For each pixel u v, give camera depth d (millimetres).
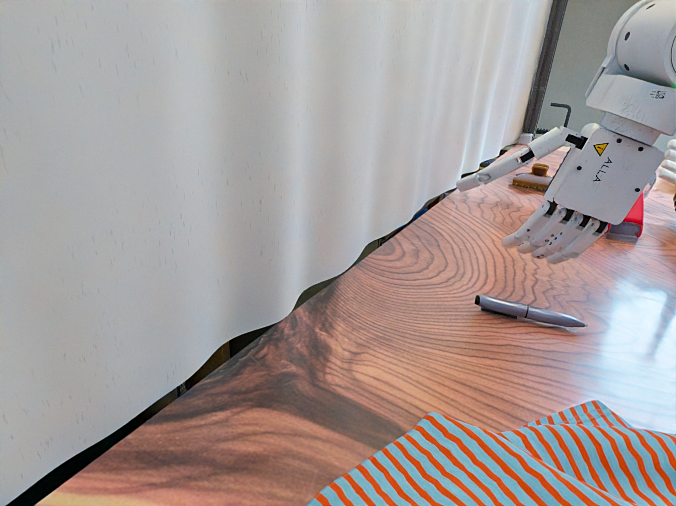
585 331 554
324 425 408
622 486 367
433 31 694
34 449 341
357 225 653
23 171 282
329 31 492
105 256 340
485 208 893
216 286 462
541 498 336
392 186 732
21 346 312
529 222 541
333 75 516
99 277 340
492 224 825
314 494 351
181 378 442
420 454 362
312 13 465
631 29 477
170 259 391
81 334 342
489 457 356
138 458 371
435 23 693
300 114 483
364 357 491
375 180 692
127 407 396
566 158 507
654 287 655
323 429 404
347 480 341
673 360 515
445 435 371
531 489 340
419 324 548
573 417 429
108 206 332
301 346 501
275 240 493
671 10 434
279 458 377
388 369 476
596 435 383
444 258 700
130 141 332
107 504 337
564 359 506
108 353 365
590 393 462
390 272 654
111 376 374
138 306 378
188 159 382
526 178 996
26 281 302
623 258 731
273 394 438
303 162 518
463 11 792
